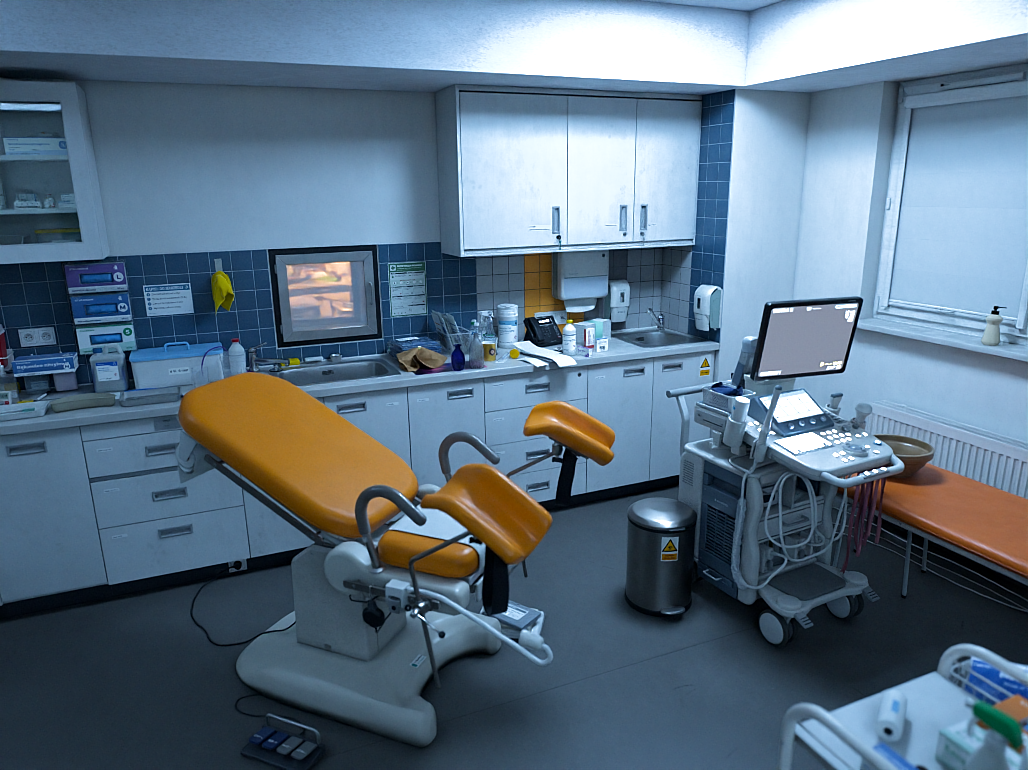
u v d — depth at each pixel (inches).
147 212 135.11
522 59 128.23
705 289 162.78
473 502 78.13
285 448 99.79
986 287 132.09
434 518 96.37
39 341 132.51
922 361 142.19
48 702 102.83
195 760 91.98
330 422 109.74
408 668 104.40
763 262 165.28
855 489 114.76
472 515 74.15
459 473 81.54
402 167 151.59
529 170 149.07
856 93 148.61
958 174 134.39
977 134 130.29
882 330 146.10
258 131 139.23
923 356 141.86
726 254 160.66
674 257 177.38
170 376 134.48
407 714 93.10
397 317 158.63
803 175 163.86
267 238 144.50
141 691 104.96
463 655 111.17
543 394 151.70
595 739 94.65
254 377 111.58
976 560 102.25
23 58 105.44
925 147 139.75
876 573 133.95
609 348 161.97
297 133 142.05
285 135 141.28
